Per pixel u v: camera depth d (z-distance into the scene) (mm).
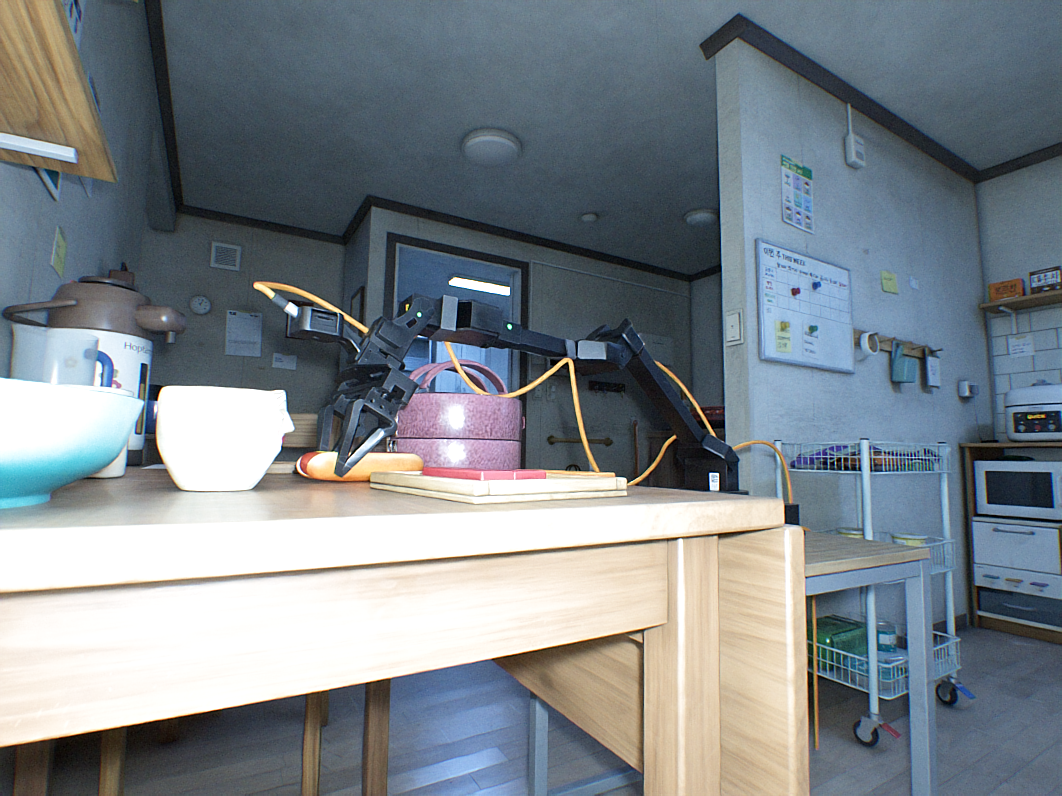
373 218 3297
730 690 478
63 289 876
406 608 322
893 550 820
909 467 1640
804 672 438
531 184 3103
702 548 432
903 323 2343
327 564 262
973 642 2216
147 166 2166
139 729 1424
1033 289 2532
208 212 3479
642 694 573
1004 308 2624
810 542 892
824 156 2130
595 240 3905
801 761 428
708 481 938
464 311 669
